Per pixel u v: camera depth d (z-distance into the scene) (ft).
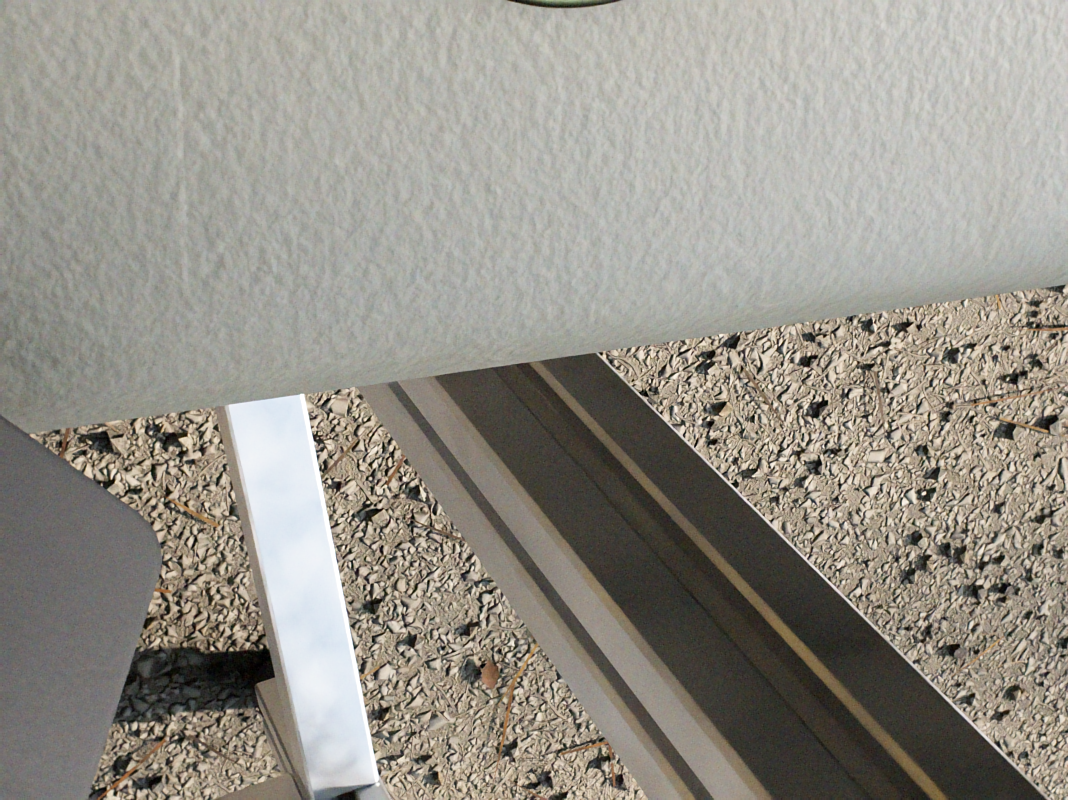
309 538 2.804
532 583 1.271
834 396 3.707
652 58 0.437
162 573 3.261
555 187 0.442
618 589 1.115
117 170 0.397
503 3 0.416
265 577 2.804
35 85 0.382
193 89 0.396
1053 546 4.159
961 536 4.027
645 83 0.439
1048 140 0.497
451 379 1.374
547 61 0.427
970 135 0.485
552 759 3.830
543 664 3.707
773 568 1.119
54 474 0.384
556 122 0.434
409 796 3.718
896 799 0.964
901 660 1.029
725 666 1.039
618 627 1.095
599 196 0.448
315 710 2.952
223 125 0.402
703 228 0.464
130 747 3.396
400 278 0.436
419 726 3.649
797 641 1.055
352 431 3.290
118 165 0.397
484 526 1.346
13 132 0.385
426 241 0.434
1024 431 3.964
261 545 2.776
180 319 0.418
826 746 1.006
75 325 0.409
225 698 3.433
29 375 0.413
